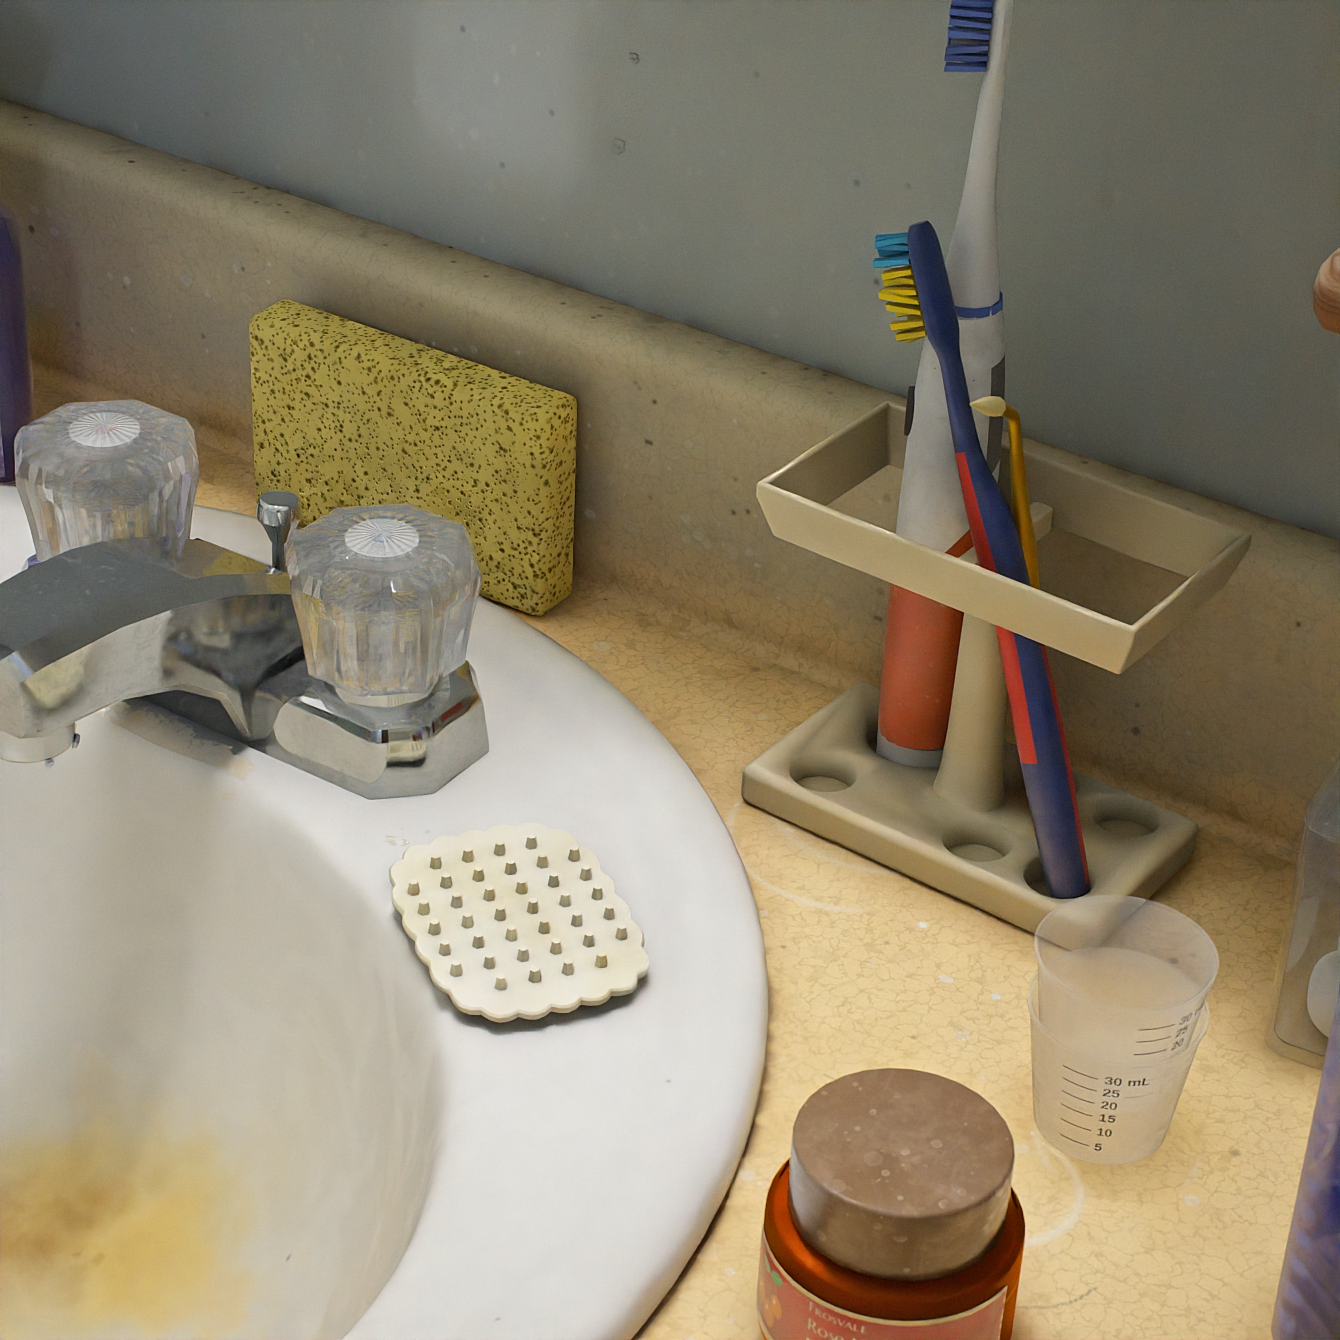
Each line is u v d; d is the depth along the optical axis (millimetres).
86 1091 890
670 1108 722
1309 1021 780
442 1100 737
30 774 882
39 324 1043
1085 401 841
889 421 839
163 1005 877
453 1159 711
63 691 775
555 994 753
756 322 894
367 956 801
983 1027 772
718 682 905
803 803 836
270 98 965
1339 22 750
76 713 781
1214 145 784
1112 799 841
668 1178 701
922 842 818
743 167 872
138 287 1007
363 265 945
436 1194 702
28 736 773
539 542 915
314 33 943
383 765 827
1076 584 843
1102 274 820
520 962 763
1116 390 834
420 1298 670
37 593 789
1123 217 809
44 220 1018
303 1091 835
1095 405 840
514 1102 727
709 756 872
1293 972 797
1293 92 765
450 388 907
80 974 892
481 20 903
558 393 905
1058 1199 719
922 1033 769
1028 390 851
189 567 821
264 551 937
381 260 943
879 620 889
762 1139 732
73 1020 894
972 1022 774
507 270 936
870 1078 667
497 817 827
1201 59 776
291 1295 818
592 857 802
